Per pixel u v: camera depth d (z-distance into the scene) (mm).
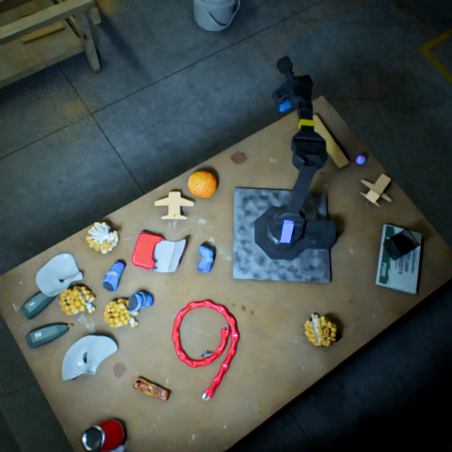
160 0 3033
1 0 2165
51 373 1460
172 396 1469
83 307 1478
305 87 1469
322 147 1320
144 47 2894
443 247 1732
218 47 2945
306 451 2187
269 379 1514
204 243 1652
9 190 2493
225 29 3000
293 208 1472
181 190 1714
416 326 2442
